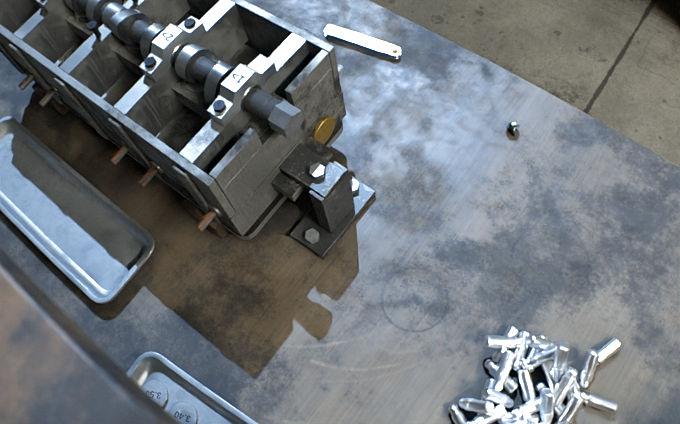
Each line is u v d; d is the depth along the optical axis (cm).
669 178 58.8
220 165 46.3
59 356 14.0
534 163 61.1
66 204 64.6
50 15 56.3
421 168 62.2
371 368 54.4
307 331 56.4
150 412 13.5
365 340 55.5
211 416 53.6
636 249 56.1
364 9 71.9
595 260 56.2
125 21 51.6
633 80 165.7
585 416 50.4
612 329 53.3
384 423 52.2
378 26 70.6
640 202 58.1
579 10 178.1
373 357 54.8
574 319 54.1
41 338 14.3
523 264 56.8
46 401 13.6
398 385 53.5
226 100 47.0
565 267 56.2
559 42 173.6
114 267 60.8
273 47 55.9
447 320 55.4
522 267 56.7
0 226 64.8
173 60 50.6
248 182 50.7
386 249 58.9
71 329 15.1
